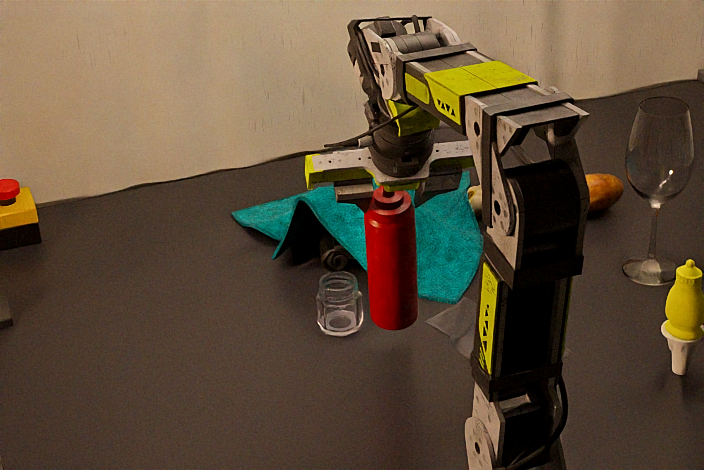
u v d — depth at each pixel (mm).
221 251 1816
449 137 2085
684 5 2172
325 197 1733
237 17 1914
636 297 1683
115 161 1955
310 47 1982
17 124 1888
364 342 1621
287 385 1553
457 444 1451
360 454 1442
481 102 1060
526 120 1026
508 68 1149
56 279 1771
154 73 1912
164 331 1657
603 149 2031
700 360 1564
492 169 1057
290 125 2034
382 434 1470
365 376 1562
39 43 1839
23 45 1835
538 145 2051
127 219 1901
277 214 1888
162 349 1624
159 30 1885
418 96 1180
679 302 1487
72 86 1880
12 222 1824
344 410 1509
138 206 1933
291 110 2024
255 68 1962
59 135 1909
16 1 1804
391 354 1598
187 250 1822
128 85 1914
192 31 1907
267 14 1935
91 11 1842
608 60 2162
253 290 1730
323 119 2042
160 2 1867
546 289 1153
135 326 1669
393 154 1343
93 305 1713
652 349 1587
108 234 1867
